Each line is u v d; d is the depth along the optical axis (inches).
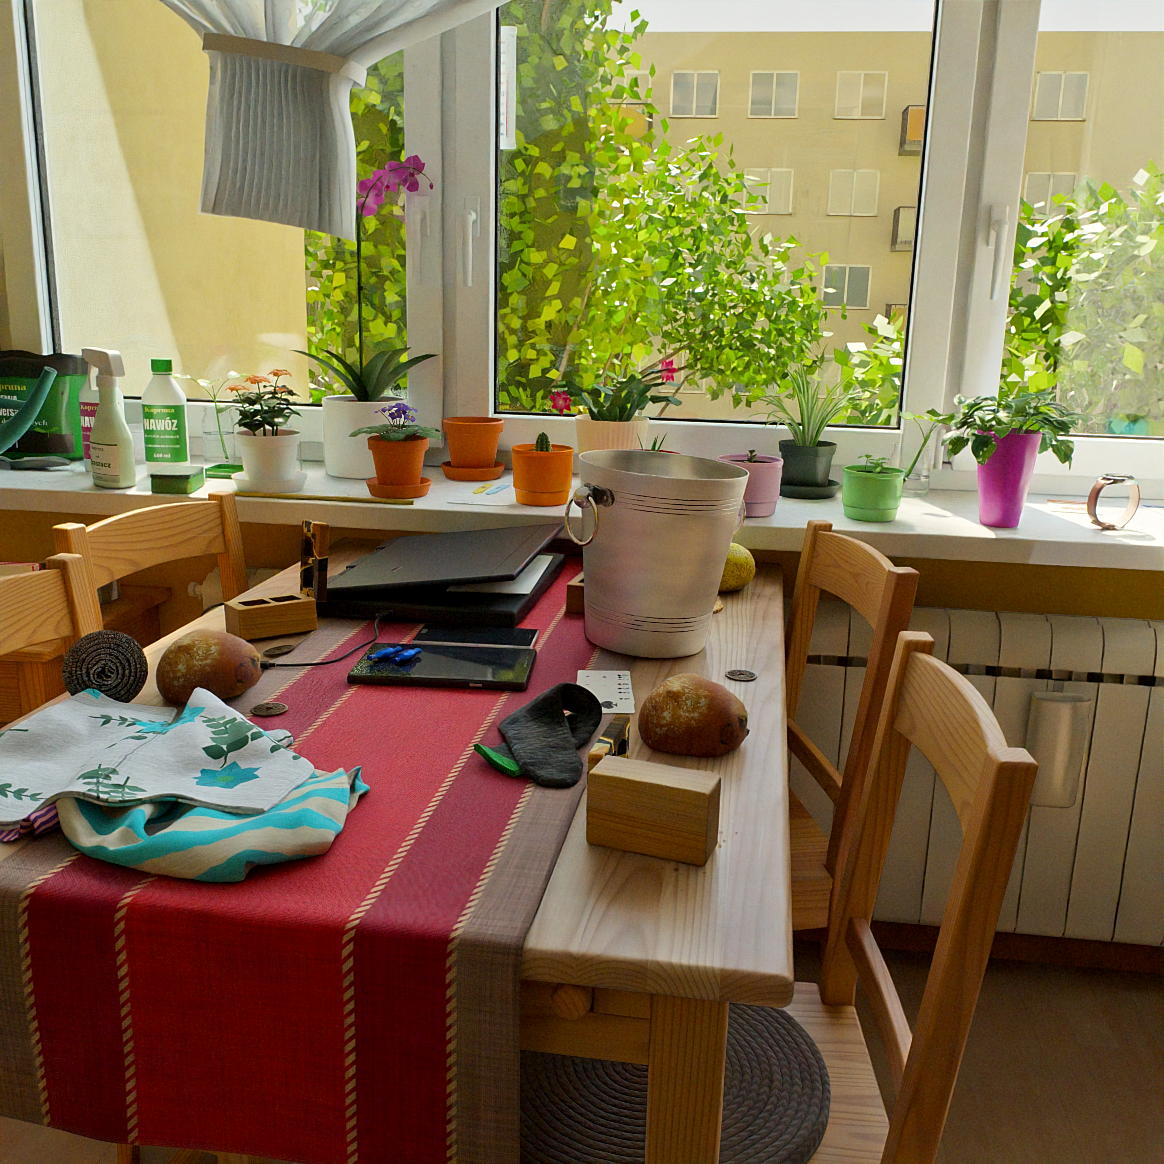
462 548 63.55
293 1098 31.19
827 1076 41.73
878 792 44.68
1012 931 78.00
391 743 42.15
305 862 33.31
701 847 33.55
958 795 36.30
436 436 72.56
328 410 79.84
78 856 33.28
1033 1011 76.76
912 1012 76.30
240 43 60.98
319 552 54.76
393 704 46.08
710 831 33.83
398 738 42.63
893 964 81.75
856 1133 39.65
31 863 32.75
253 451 73.54
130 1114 31.94
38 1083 32.41
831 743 76.37
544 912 31.05
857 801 56.33
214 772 38.13
